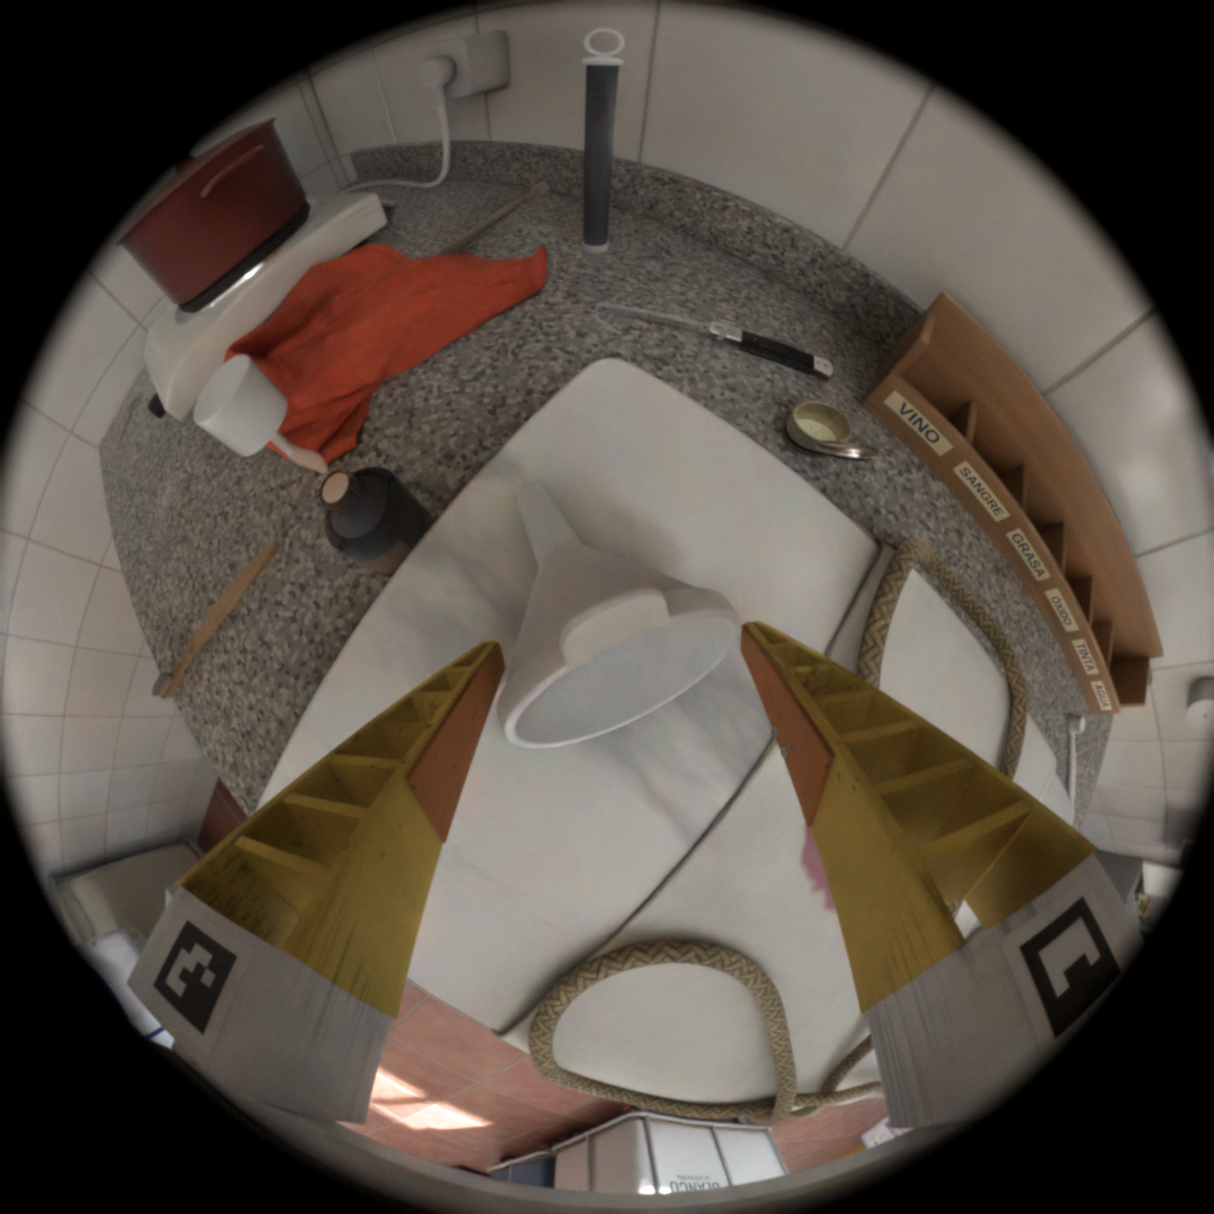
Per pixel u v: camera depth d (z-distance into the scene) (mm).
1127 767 254
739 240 244
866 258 197
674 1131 637
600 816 144
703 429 169
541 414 167
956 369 195
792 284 257
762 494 166
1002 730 150
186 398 196
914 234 147
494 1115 772
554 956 133
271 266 183
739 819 144
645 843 143
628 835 143
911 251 163
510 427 225
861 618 157
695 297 250
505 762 145
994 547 233
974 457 195
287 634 201
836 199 163
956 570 226
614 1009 127
